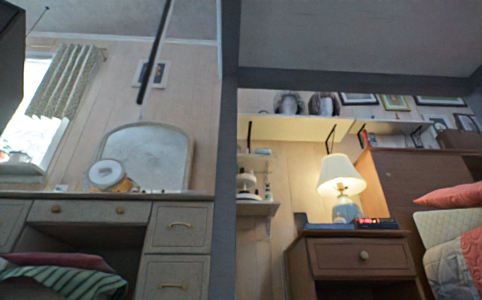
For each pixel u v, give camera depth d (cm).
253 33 57.8
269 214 144.7
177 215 102.4
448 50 62.1
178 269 92.0
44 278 69.1
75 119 177.3
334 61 64.4
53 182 151.8
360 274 99.0
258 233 143.8
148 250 94.8
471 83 67.7
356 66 65.8
